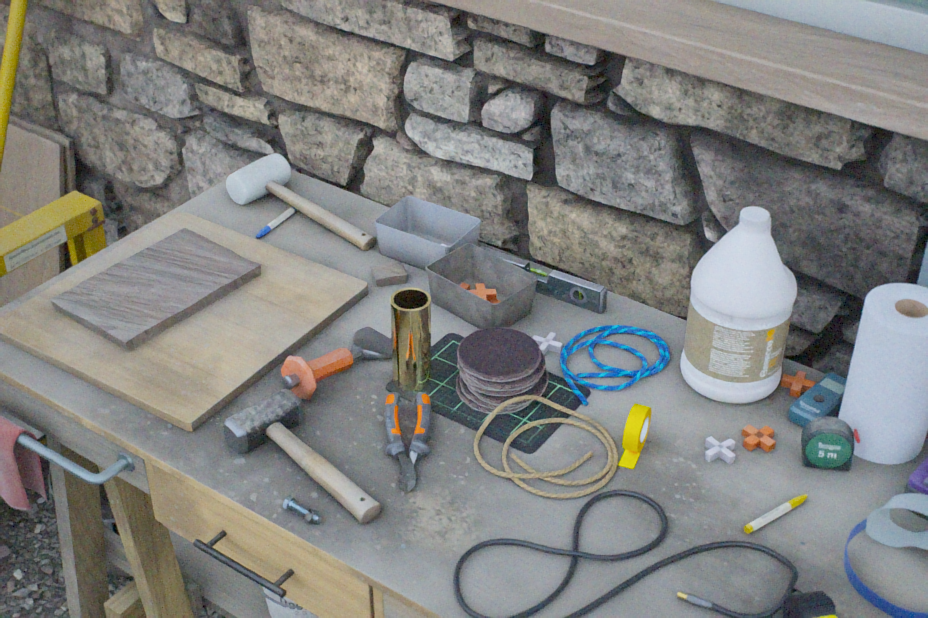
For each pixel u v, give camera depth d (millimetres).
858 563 1673
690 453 1845
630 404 1934
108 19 2775
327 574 1718
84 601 2420
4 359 2006
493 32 2176
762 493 1779
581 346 2035
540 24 2061
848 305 2070
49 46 2955
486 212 2395
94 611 2467
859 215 1932
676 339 2070
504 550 1684
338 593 1725
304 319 2072
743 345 1865
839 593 1630
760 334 1855
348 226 2291
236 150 2756
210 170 2815
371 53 2377
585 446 1855
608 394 1953
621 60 2100
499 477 1799
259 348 2008
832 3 1938
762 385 1919
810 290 2082
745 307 1827
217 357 1987
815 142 1927
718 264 1843
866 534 1716
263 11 2501
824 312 2055
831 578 1651
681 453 1845
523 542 1685
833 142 1909
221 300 2113
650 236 2199
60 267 3163
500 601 1613
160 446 1844
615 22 1978
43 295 2119
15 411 2045
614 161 2153
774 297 1829
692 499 1767
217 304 2104
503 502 1758
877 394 1772
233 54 2606
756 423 1901
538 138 2236
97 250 2895
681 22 1975
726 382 1909
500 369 1885
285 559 1764
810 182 1978
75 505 2249
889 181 1875
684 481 1797
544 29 2061
